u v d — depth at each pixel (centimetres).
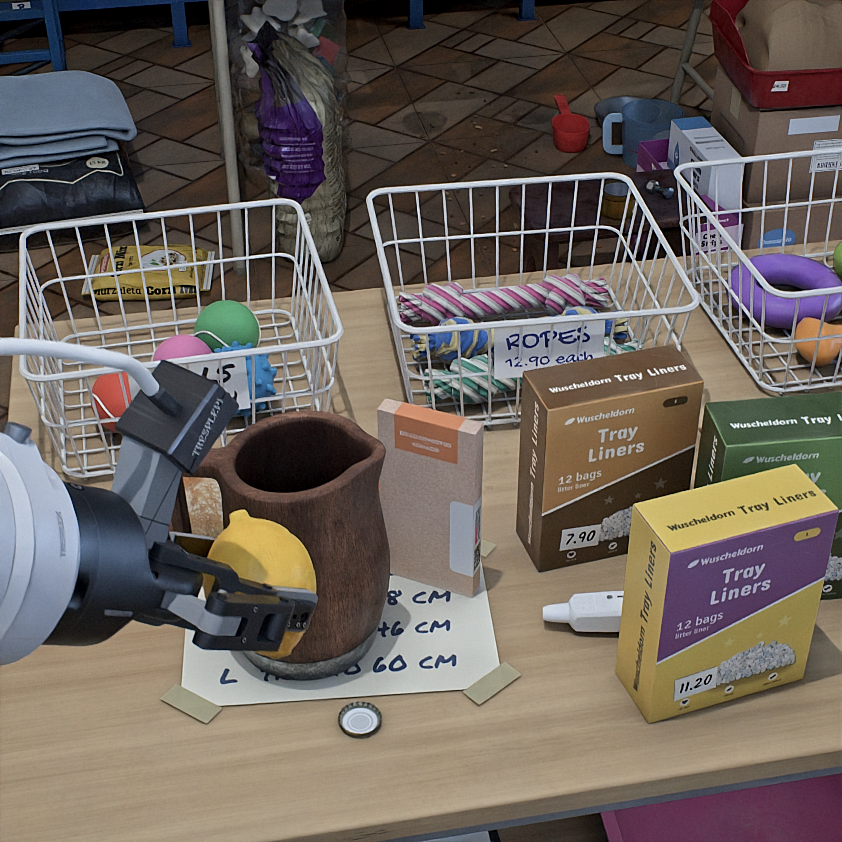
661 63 406.3
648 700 101.5
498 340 124.7
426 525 110.7
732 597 97.6
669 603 95.6
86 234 319.2
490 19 436.0
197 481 116.5
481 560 117.0
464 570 111.7
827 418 104.8
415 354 137.7
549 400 107.0
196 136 368.6
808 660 107.5
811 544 97.3
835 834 167.7
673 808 171.0
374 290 152.5
